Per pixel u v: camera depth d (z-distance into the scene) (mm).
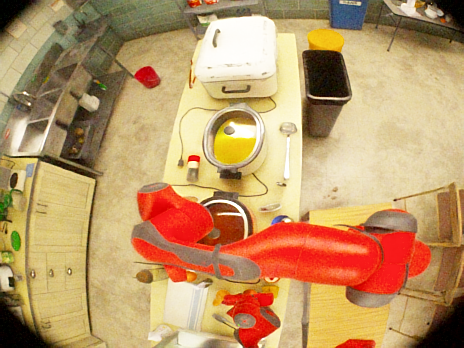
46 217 1653
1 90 1470
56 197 1790
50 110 2075
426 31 2118
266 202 1084
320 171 1965
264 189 1104
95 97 2498
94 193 2383
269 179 1114
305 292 1555
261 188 1109
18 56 1538
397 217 335
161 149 2360
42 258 1513
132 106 2649
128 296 1943
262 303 817
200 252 356
